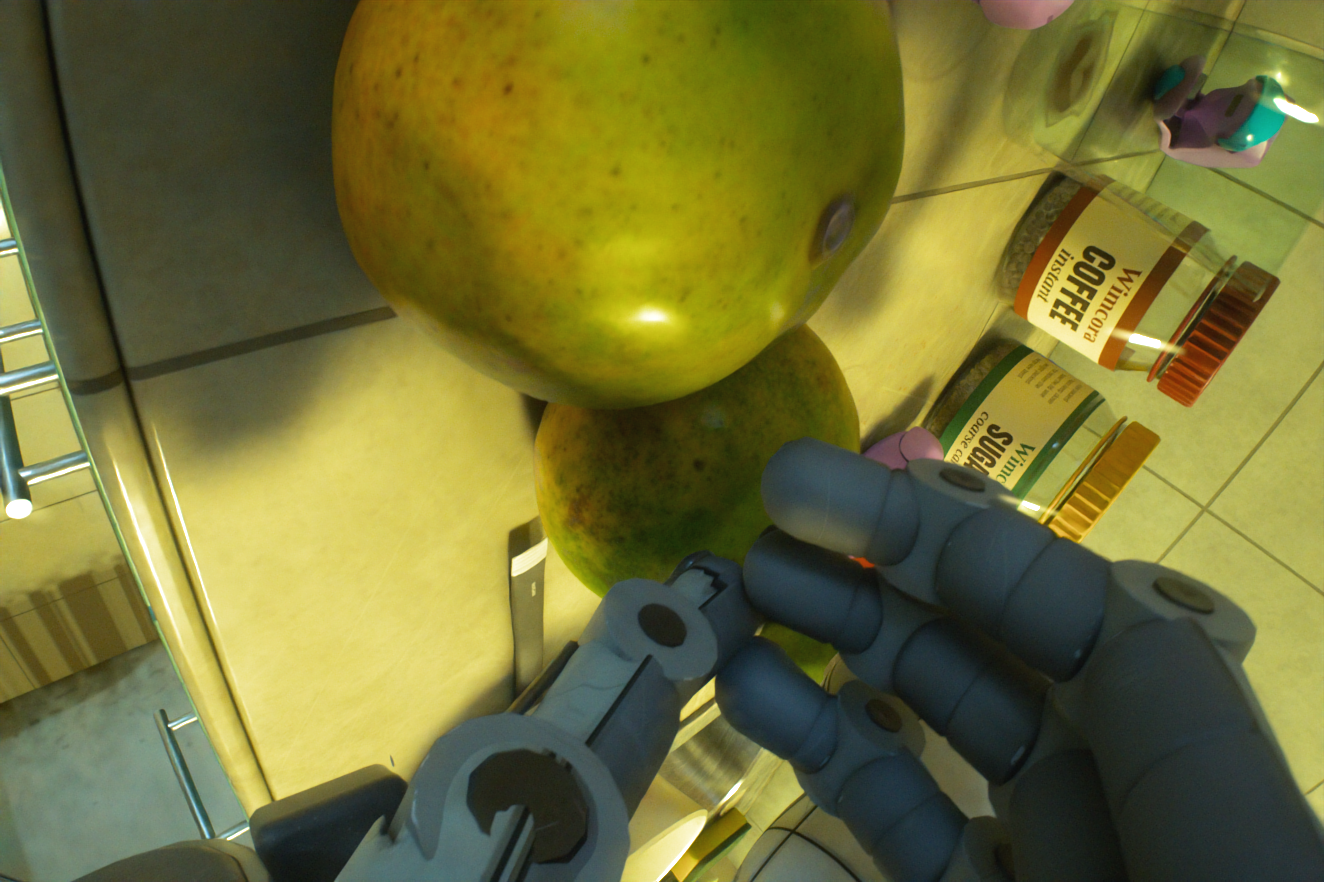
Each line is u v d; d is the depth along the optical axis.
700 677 0.097
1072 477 0.367
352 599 0.170
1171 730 0.056
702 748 0.837
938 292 0.312
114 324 0.099
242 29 0.088
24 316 0.829
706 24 0.066
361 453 0.145
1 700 1.093
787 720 0.108
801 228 0.082
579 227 0.070
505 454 0.177
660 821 0.269
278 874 0.104
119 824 1.014
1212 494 0.499
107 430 0.106
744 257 0.077
